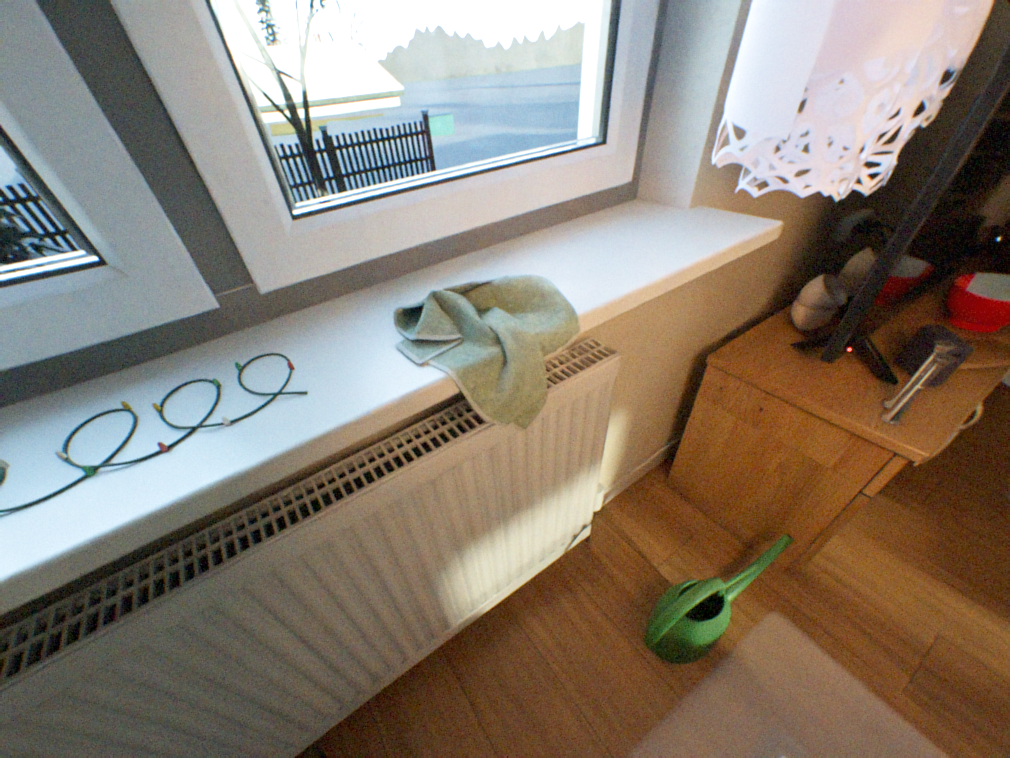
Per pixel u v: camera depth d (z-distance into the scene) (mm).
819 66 345
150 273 421
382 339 463
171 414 390
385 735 857
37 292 386
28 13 306
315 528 469
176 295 443
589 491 892
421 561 646
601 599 1029
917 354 796
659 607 883
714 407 994
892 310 827
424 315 431
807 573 1035
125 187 379
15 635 393
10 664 375
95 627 398
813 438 824
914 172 1281
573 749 814
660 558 1097
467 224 600
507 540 780
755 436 932
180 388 423
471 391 418
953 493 1176
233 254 468
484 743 833
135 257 408
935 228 660
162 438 364
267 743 669
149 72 353
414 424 614
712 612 965
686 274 552
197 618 440
